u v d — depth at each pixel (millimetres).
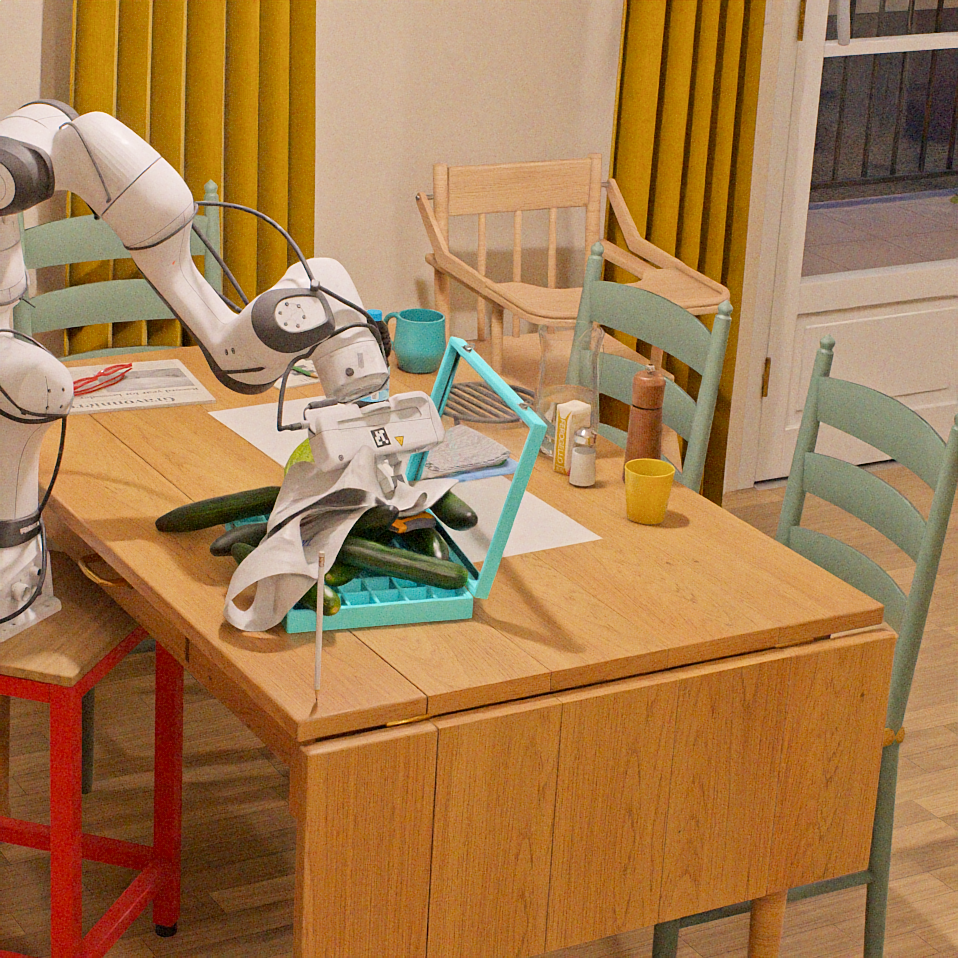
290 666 3148
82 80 4612
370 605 3259
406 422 3432
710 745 3305
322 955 3107
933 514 3663
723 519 3672
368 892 3110
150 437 3859
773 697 3331
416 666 3166
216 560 3440
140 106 4642
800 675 3342
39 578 3630
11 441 3513
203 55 4688
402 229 5218
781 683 3330
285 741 3174
